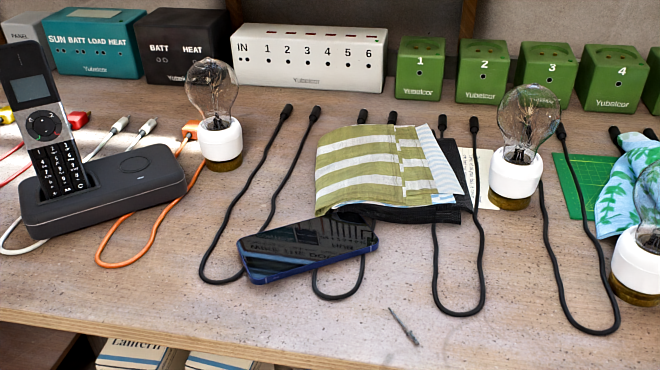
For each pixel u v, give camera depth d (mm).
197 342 441
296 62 801
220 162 630
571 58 721
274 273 477
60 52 868
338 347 423
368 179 566
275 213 569
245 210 574
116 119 757
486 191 592
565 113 740
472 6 787
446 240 526
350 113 755
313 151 672
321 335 434
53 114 520
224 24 830
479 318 444
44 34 883
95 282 490
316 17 875
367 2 844
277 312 455
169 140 704
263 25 836
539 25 813
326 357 418
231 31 861
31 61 500
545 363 407
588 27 800
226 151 618
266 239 515
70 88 850
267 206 579
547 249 508
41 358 1241
